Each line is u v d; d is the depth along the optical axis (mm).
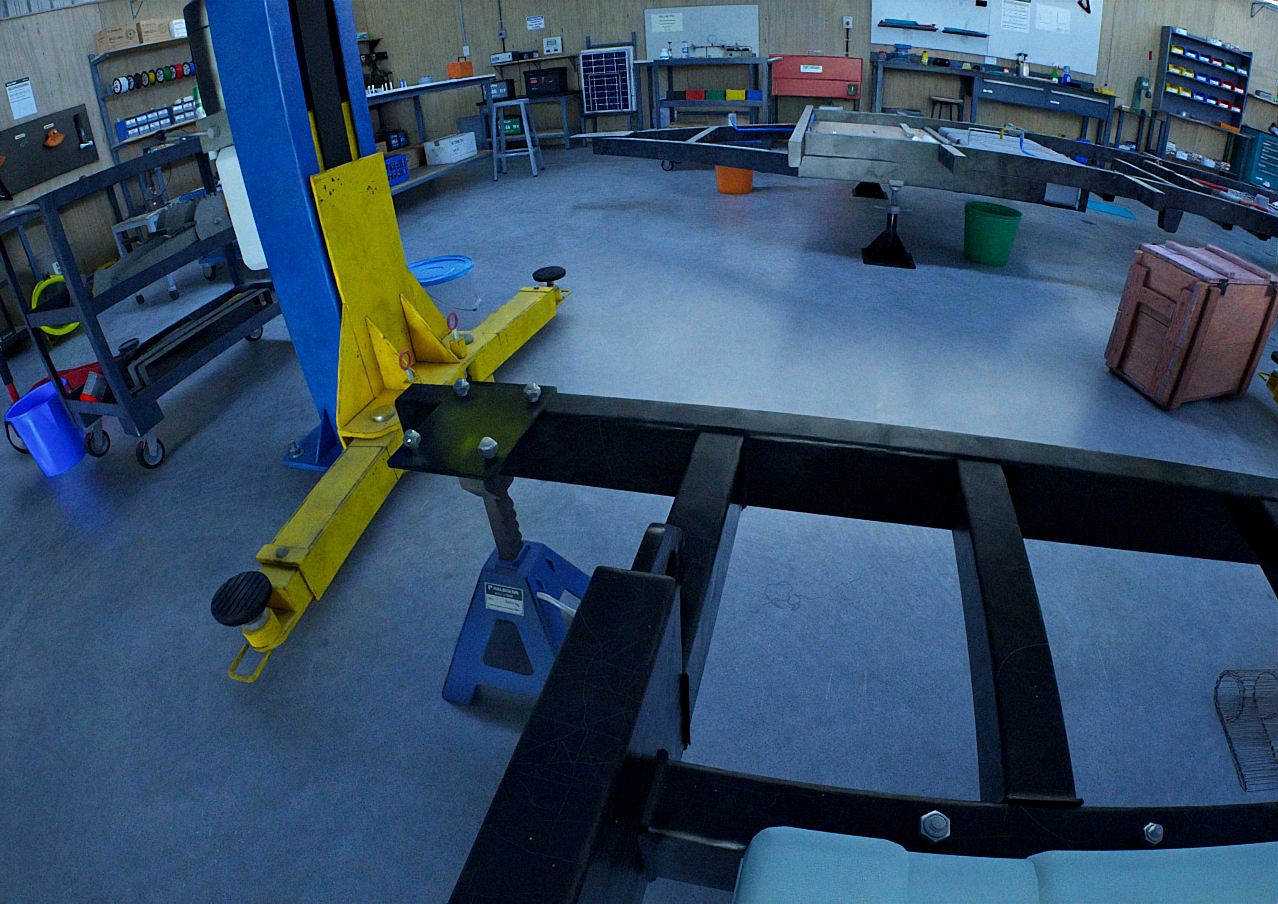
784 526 1247
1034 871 216
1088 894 197
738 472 594
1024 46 4644
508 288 2490
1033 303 2201
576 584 949
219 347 1721
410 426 743
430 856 737
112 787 764
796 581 1125
